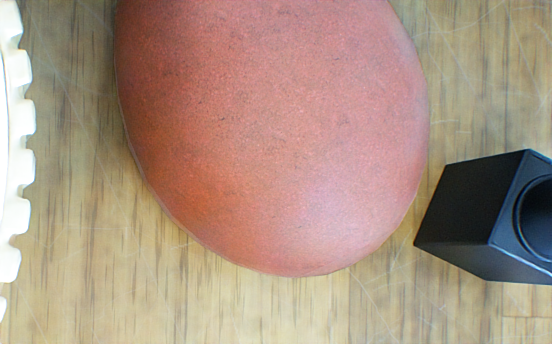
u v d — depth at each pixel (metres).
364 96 0.150
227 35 0.150
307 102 0.148
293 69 0.148
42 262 0.197
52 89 0.199
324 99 0.148
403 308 0.214
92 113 0.200
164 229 0.203
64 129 0.199
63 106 0.199
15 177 0.088
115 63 0.172
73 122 0.199
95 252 0.200
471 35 0.219
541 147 0.222
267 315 0.207
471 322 0.217
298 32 0.149
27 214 0.088
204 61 0.151
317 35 0.149
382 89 0.152
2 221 0.087
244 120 0.149
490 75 0.220
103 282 0.200
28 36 0.198
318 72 0.148
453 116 0.217
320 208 0.154
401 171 0.158
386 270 0.213
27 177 0.088
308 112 0.148
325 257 0.163
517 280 0.202
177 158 0.158
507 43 0.221
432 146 0.216
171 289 0.203
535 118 0.222
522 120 0.221
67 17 0.200
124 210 0.201
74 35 0.200
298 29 0.149
